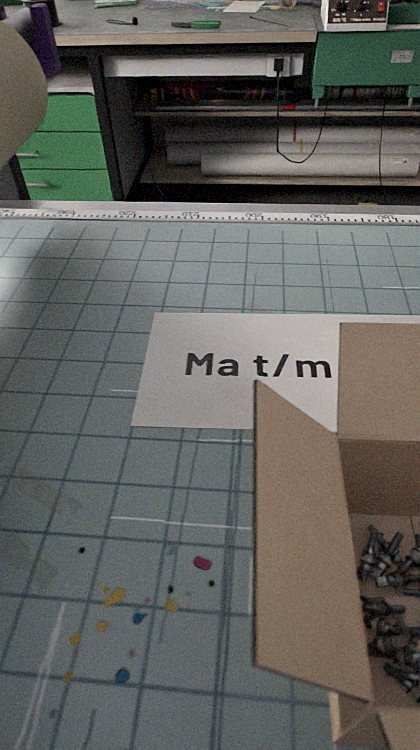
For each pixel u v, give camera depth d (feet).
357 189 8.835
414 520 1.285
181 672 1.078
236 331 1.853
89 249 2.291
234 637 1.123
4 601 1.196
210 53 5.670
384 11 5.172
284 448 0.888
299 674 0.646
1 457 1.491
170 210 2.524
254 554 0.705
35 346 1.835
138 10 6.399
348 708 0.852
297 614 0.699
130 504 1.366
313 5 6.114
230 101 7.522
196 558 1.253
